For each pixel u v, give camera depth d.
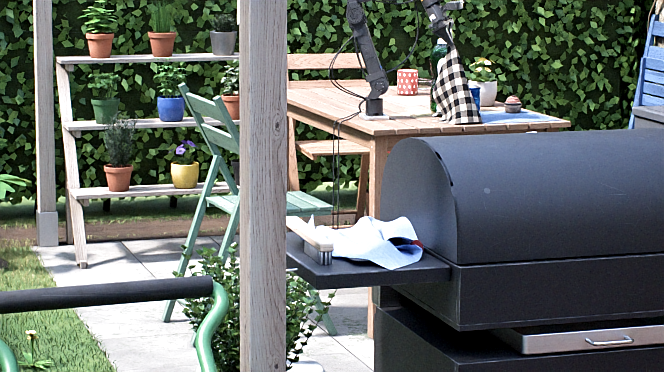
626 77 8.641
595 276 3.155
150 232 7.670
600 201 3.165
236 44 7.990
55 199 7.332
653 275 3.193
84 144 7.855
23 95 7.748
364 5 8.197
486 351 3.182
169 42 7.272
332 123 6.177
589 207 3.155
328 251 3.094
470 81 6.327
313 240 3.130
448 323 3.134
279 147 2.999
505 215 3.102
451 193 3.089
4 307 2.226
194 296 2.328
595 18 8.593
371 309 5.860
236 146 5.689
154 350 5.713
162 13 7.299
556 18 8.529
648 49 8.497
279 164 3.004
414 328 3.345
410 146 3.282
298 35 8.084
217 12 7.986
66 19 7.774
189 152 7.991
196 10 7.954
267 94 2.976
